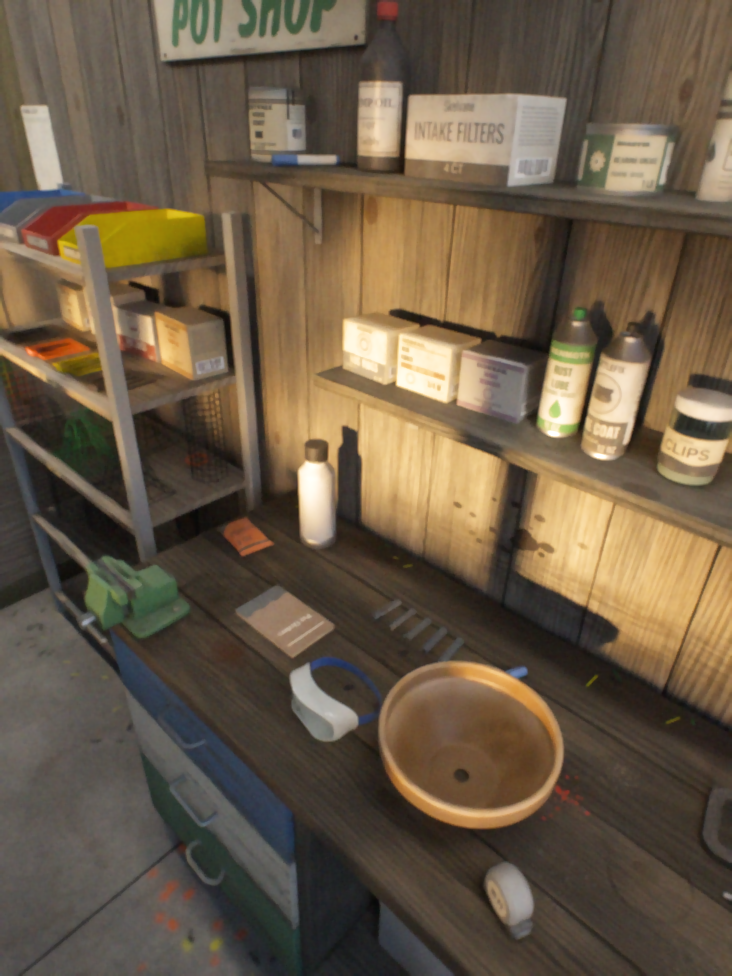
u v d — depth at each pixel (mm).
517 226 1089
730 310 910
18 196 1928
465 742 1086
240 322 1643
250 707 1158
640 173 786
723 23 800
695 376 976
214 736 1218
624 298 1008
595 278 1028
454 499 1427
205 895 1695
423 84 1115
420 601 1423
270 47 1307
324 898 1286
